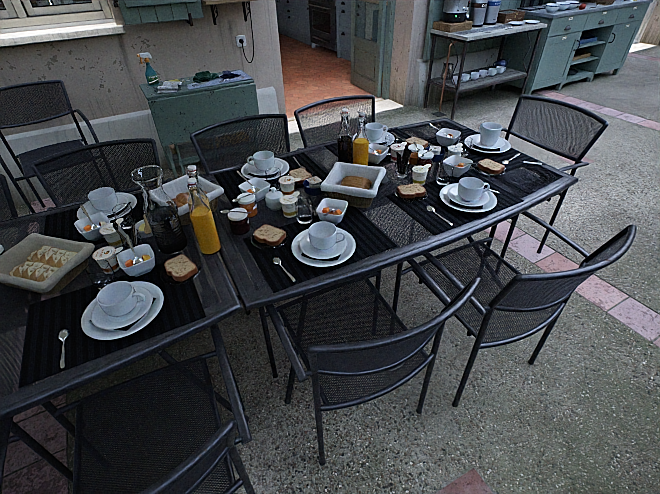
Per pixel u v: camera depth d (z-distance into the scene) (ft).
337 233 3.984
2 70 8.395
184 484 2.535
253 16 10.293
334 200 4.620
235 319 6.559
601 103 14.322
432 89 14.399
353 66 16.247
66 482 4.629
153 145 5.956
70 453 4.891
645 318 6.377
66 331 3.347
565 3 13.480
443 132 6.127
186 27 9.667
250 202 4.549
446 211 4.698
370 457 4.770
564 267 7.386
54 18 8.690
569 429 4.982
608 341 6.033
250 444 4.927
